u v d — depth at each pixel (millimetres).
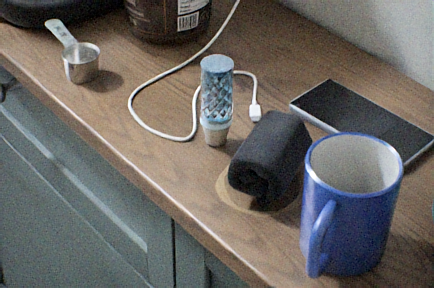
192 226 742
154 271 896
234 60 944
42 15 973
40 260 1260
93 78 905
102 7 1013
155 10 933
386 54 966
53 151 1017
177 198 757
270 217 738
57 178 1022
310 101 865
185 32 959
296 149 749
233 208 747
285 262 694
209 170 789
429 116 862
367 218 634
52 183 1045
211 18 1020
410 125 834
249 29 1000
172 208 759
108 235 962
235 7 942
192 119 853
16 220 1276
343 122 836
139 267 926
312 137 831
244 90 896
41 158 1040
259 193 730
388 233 674
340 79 916
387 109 871
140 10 942
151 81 904
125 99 881
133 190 852
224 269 763
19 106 1053
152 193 780
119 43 972
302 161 763
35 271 1310
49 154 1026
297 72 925
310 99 868
